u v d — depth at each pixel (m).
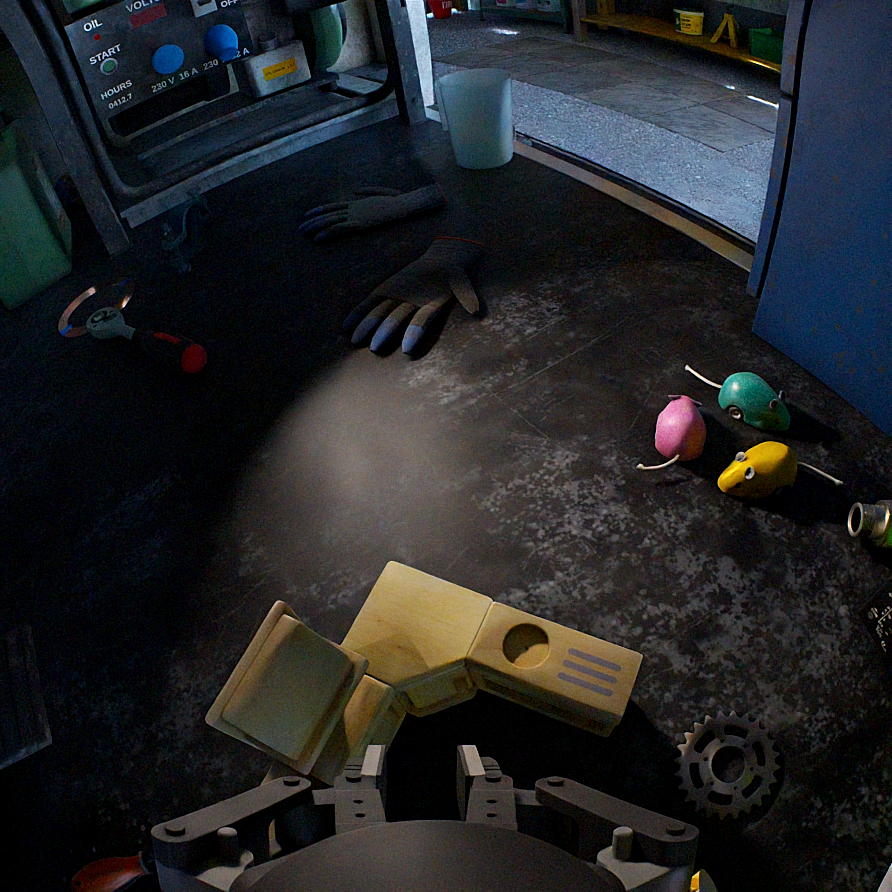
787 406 0.469
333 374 0.580
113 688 0.396
